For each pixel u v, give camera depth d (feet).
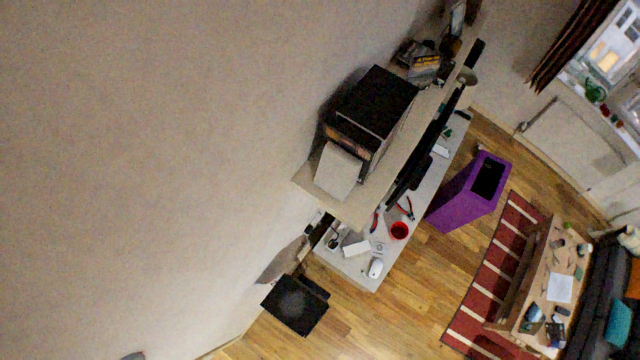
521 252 6.267
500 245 6.375
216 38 0.848
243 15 0.879
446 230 6.301
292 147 2.067
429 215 6.338
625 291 4.171
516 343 4.999
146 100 0.749
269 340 5.646
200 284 1.988
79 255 0.762
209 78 0.946
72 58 0.448
